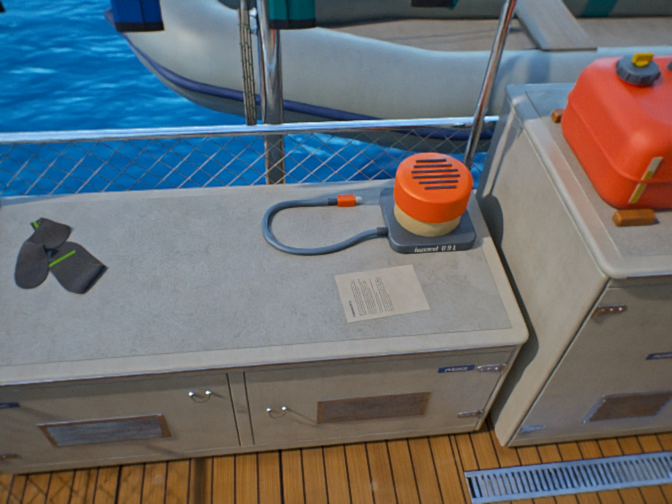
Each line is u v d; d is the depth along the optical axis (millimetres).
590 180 1100
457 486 1468
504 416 1468
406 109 2185
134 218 1375
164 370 1123
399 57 2194
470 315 1228
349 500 1435
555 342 1176
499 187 1415
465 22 3081
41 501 1405
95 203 1403
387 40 2887
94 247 1311
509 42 2956
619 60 1038
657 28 3121
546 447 1546
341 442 1493
